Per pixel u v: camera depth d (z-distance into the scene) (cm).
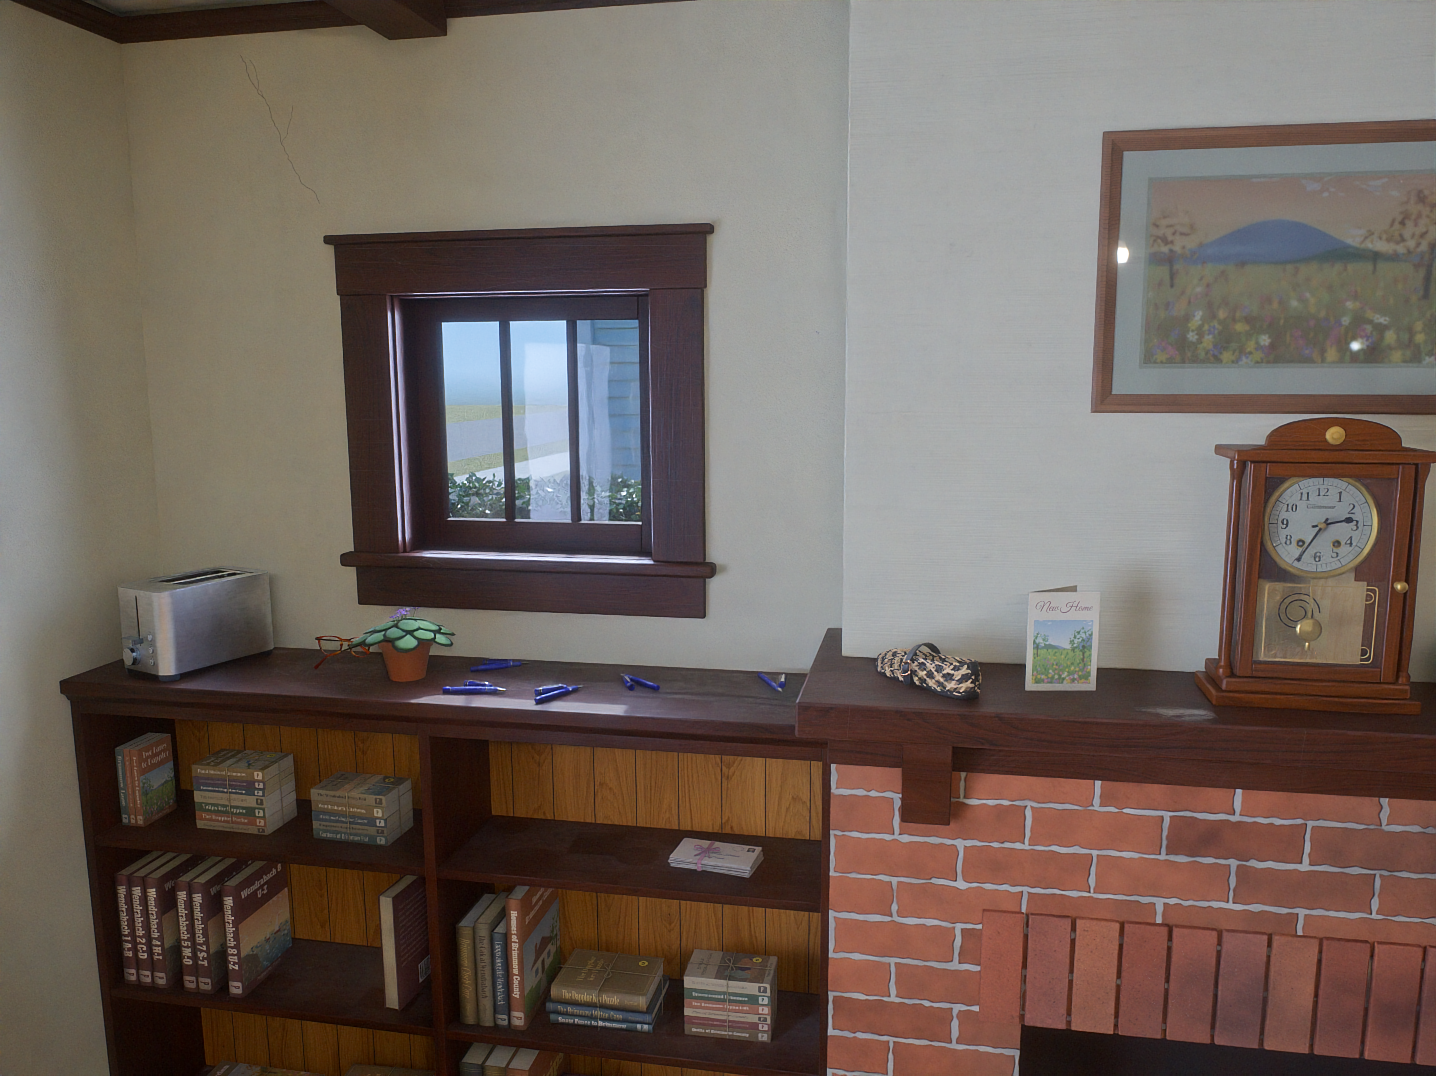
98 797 230.6
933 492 192.9
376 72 224.5
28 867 215.9
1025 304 185.1
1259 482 164.9
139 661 223.1
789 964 233.0
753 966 220.2
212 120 233.1
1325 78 171.3
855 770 183.6
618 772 233.9
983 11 179.5
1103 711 167.8
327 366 236.6
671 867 215.1
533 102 219.2
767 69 209.5
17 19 207.8
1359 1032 172.8
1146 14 174.8
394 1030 222.5
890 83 184.0
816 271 213.5
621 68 214.8
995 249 184.7
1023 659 194.3
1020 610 193.1
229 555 248.3
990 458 190.1
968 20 180.1
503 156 222.1
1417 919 169.6
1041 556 191.0
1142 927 177.0
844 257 212.1
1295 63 171.8
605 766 234.3
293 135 230.1
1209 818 173.5
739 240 215.5
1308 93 172.0
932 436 191.5
